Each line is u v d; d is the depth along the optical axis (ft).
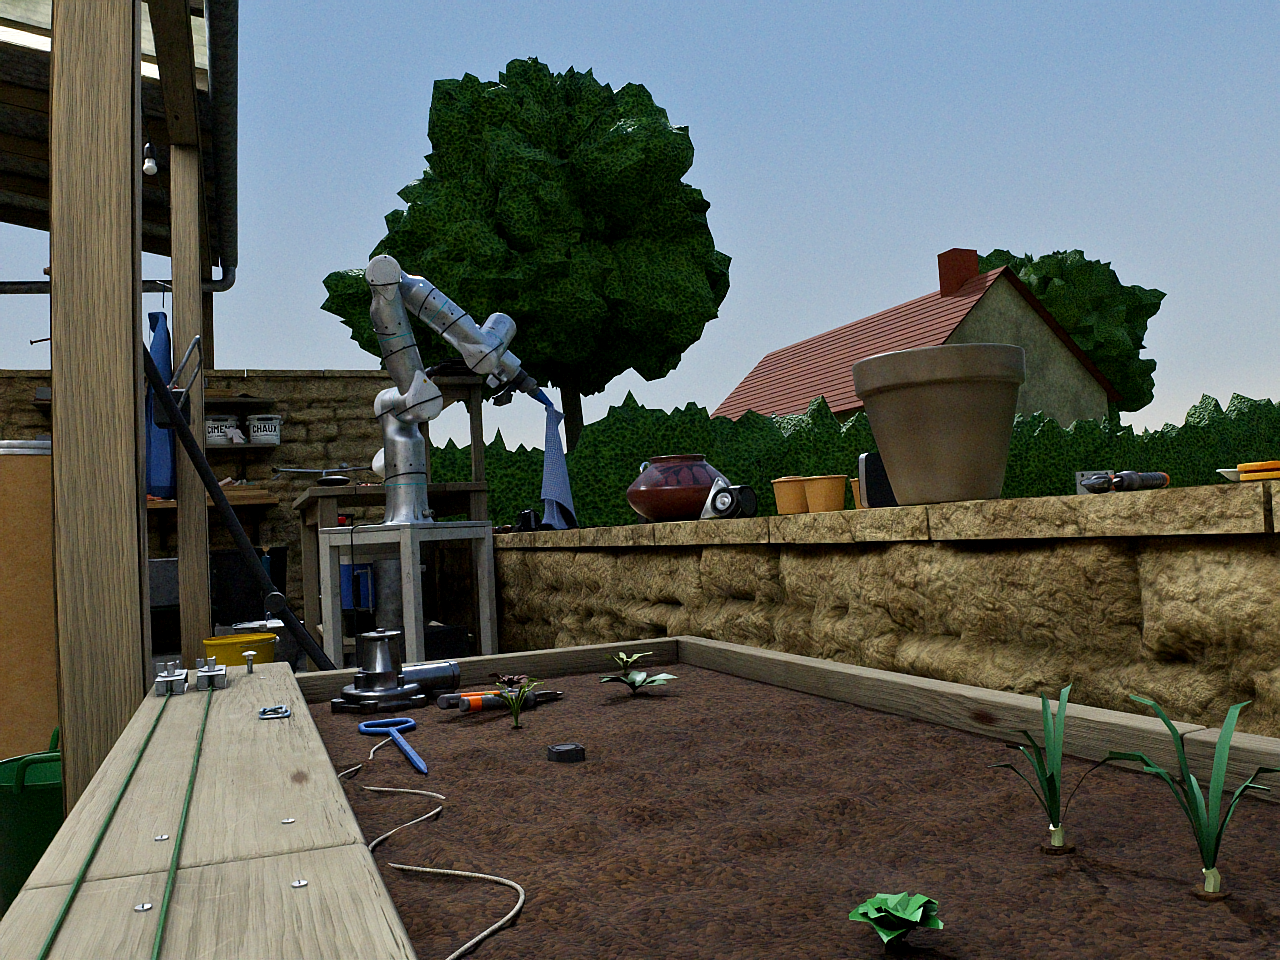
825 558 4.971
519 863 2.254
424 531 9.214
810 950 1.668
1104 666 3.369
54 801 4.932
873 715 3.639
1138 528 3.119
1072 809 2.373
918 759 3.001
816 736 3.397
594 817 2.593
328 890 1.505
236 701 3.470
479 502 11.077
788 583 5.275
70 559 4.341
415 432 9.857
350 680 4.851
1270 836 2.056
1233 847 2.019
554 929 1.850
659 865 2.157
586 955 1.712
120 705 4.379
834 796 2.546
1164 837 2.123
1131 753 1.855
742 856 2.226
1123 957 1.552
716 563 6.061
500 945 1.754
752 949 1.698
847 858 2.146
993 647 3.882
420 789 2.986
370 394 21.519
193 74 11.605
